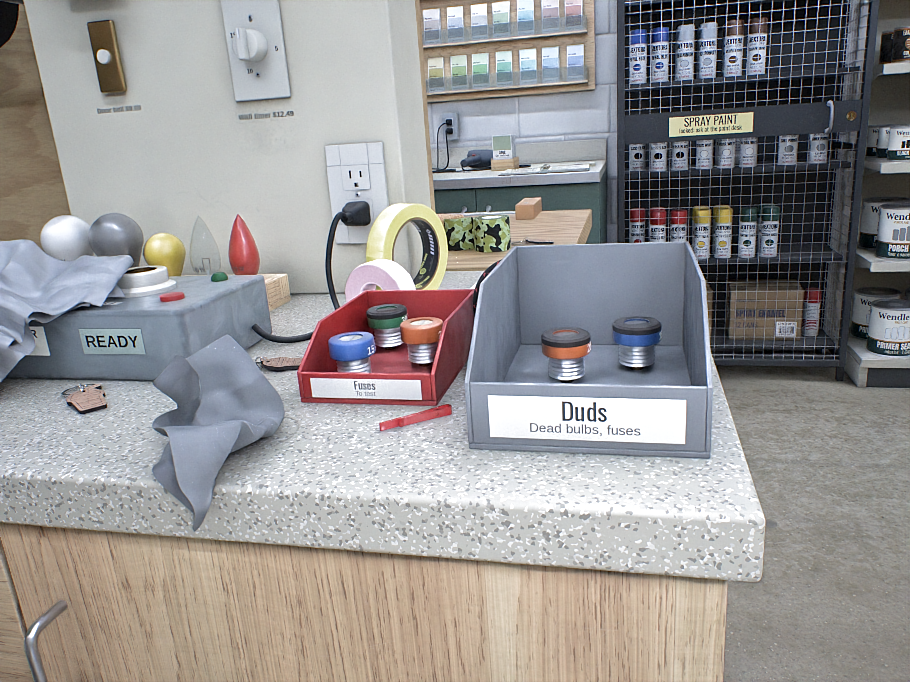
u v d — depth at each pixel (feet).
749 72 8.781
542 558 1.221
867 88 8.256
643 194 10.378
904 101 9.300
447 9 10.202
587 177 8.303
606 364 1.802
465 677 1.464
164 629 1.618
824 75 8.351
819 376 9.580
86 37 2.778
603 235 9.411
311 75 2.623
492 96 10.443
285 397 1.763
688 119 8.792
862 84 8.359
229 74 2.692
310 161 2.721
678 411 1.292
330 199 2.731
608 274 1.894
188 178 2.858
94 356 1.961
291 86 2.652
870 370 9.044
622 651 1.360
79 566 1.620
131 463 1.453
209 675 1.629
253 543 1.485
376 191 2.680
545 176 8.407
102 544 1.584
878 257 8.869
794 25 9.327
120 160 2.903
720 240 9.411
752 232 9.293
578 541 1.195
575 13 9.815
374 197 2.689
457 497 1.235
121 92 2.813
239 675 1.608
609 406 1.319
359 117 2.628
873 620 5.045
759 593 5.404
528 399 1.351
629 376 1.709
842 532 6.095
